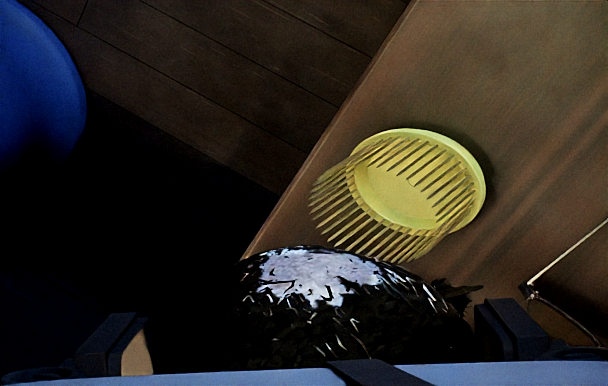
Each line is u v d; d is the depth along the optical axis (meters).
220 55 1.863
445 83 0.648
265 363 0.211
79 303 2.119
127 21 1.913
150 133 2.013
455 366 0.163
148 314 2.144
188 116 1.955
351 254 0.233
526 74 0.623
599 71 0.604
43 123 1.996
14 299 2.075
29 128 1.940
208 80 1.899
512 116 0.639
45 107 1.988
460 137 0.661
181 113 1.959
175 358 0.227
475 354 0.230
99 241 2.206
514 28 0.613
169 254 2.139
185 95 1.936
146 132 2.016
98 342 0.207
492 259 0.692
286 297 0.223
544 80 0.620
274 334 0.216
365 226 0.723
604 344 0.687
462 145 0.663
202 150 1.979
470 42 0.628
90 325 2.084
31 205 2.242
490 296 0.707
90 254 2.223
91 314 2.107
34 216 2.254
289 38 1.788
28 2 1.989
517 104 0.634
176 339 0.232
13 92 1.895
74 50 1.996
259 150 1.923
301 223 0.745
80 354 0.199
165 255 2.145
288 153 1.899
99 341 0.208
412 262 0.720
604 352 0.195
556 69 0.614
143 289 2.193
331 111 1.820
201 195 2.031
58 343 2.025
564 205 0.652
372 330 0.219
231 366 0.212
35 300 2.090
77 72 2.008
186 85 1.924
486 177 0.666
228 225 2.038
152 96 1.969
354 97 0.679
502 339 0.201
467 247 0.696
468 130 0.656
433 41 0.638
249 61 1.843
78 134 2.062
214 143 1.959
